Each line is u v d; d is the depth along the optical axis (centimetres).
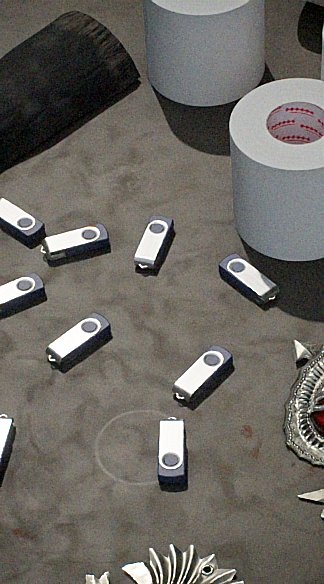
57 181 132.0
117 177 132.0
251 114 121.5
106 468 112.1
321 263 124.1
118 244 126.8
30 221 127.7
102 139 135.2
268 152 118.5
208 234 126.9
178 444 111.8
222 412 114.8
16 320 121.9
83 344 118.7
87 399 116.3
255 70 137.2
